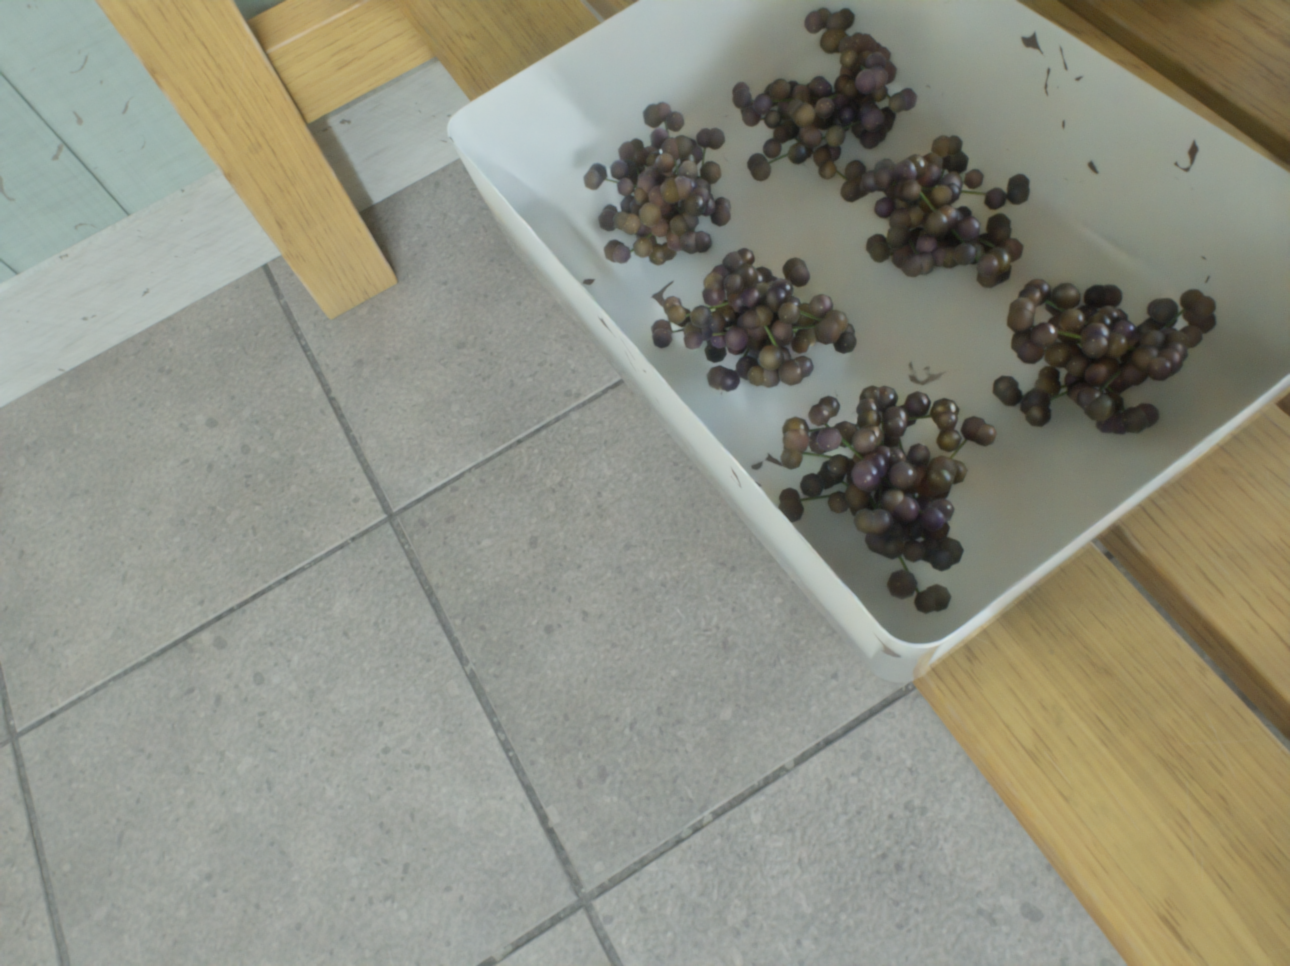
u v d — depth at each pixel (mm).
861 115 429
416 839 583
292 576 683
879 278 425
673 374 419
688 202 405
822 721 576
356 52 635
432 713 618
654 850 560
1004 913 515
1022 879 521
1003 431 381
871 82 417
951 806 543
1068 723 329
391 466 710
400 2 583
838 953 519
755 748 575
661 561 641
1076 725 328
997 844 531
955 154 404
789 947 524
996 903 518
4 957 590
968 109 441
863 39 433
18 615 702
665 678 604
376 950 558
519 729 604
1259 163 335
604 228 453
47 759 646
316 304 796
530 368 731
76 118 667
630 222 410
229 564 694
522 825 577
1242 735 318
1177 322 391
